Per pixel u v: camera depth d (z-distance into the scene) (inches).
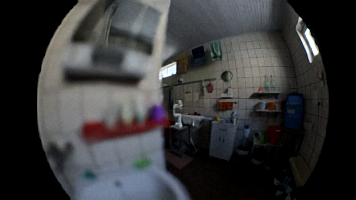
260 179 24.15
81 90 8.15
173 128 66.26
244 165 39.51
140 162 16.69
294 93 19.80
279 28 17.70
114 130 9.88
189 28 51.64
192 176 41.89
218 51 50.55
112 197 6.28
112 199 5.83
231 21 36.44
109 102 12.94
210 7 28.64
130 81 16.21
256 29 34.03
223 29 47.34
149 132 20.13
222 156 52.34
